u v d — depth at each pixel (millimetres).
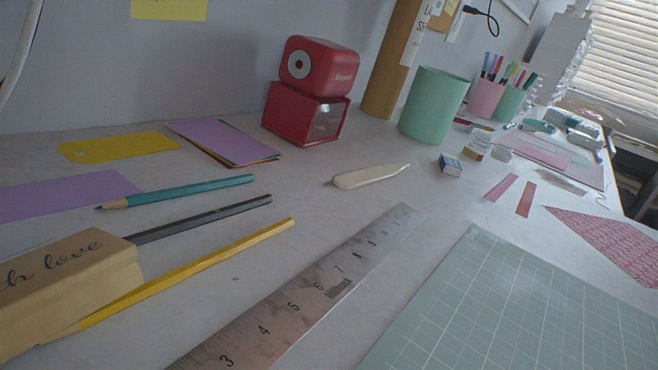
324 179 395
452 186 490
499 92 1119
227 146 383
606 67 3049
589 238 473
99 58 326
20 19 272
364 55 685
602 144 1295
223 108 466
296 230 299
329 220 327
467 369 222
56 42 296
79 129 334
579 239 462
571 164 926
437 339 236
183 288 216
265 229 276
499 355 241
